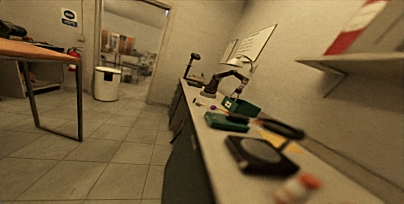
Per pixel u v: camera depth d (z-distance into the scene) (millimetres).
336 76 618
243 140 447
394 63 357
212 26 2074
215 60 2366
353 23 440
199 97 1150
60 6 1711
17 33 1513
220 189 283
